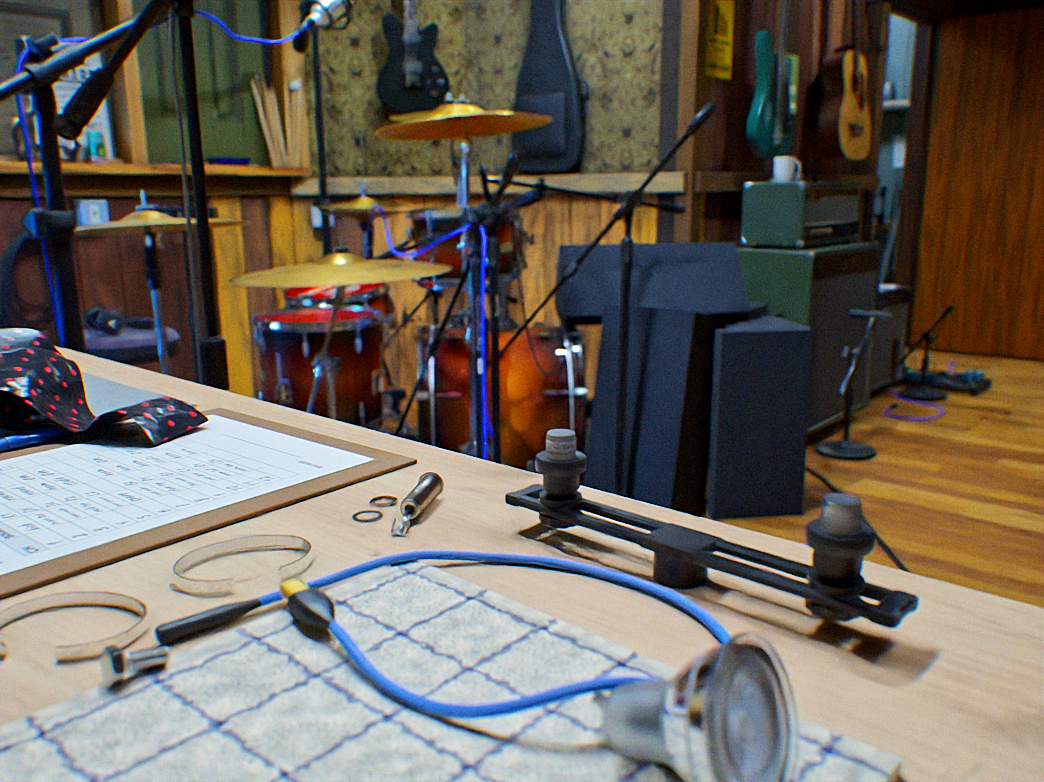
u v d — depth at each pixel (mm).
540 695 274
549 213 3965
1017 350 5383
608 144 3698
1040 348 5302
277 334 2421
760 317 2983
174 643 345
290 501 496
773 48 3828
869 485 3133
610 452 2738
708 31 3412
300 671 317
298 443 606
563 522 435
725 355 2692
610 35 3598
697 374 2693
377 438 630
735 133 3688
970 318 5518
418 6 4054
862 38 4519
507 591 388
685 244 3014
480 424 2211
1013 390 4585
